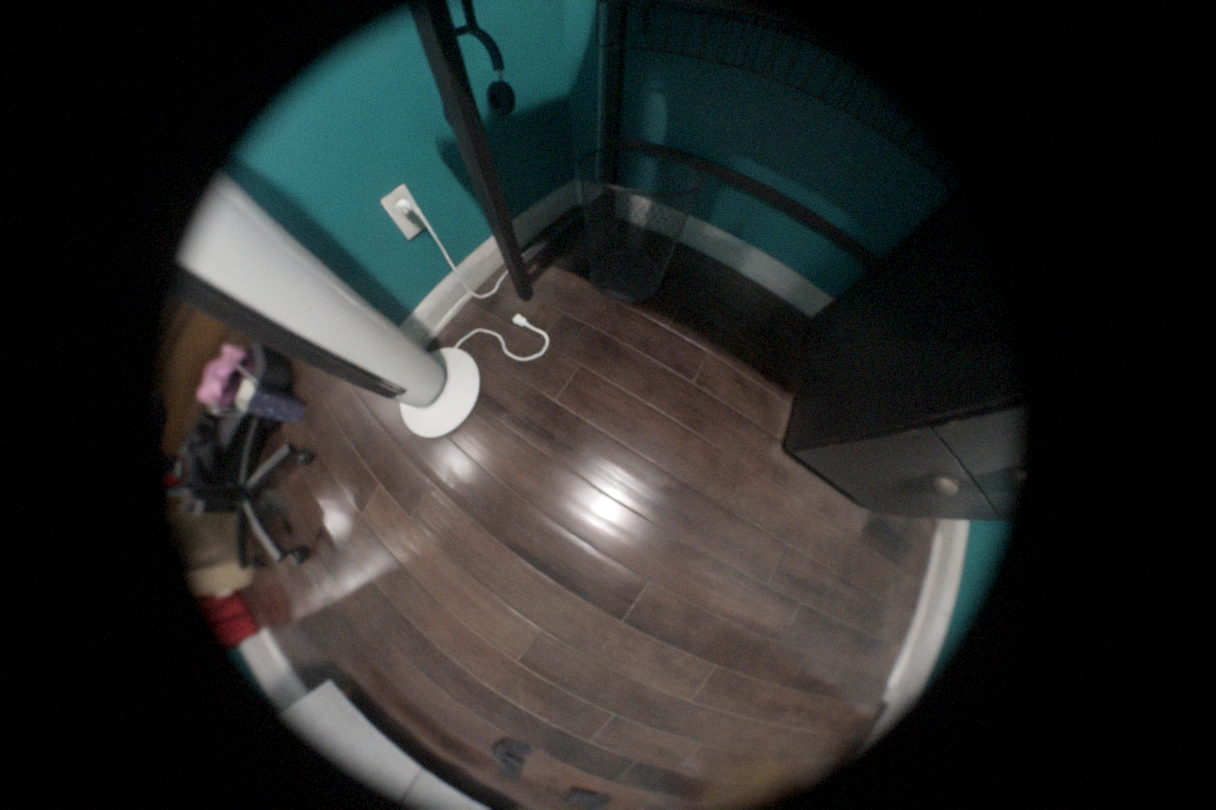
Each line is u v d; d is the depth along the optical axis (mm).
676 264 737
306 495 499
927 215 222
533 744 312
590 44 306
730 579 451
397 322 532
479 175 311
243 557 332
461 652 397
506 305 685
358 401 596
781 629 397
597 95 439
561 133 559
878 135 189
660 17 204
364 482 522
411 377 426
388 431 567
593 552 482
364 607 412
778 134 327
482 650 402
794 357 628
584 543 489
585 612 439
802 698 314
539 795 242
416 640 397
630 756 298
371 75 148
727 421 569
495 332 655
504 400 591
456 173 417
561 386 601
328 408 591
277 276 147
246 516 366
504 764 269
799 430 495
